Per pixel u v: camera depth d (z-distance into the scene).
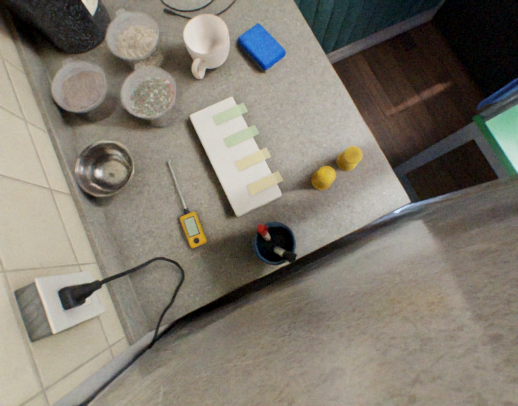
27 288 0.352
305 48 0.712
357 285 0.298
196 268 0.625
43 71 0.686
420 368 0.127
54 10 0.578
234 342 0.309
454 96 1.681
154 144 0.671
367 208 0.646
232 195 0.626
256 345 0.265
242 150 0.642
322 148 0.669
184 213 0.644
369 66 1.715
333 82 0.696
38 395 0.320
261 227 0.499
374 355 0.155
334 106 0.686
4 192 0.411
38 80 0.640
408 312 0.185
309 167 0.661
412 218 0.557
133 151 0.668
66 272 0.459
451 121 1.656
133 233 0.637
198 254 0.630
